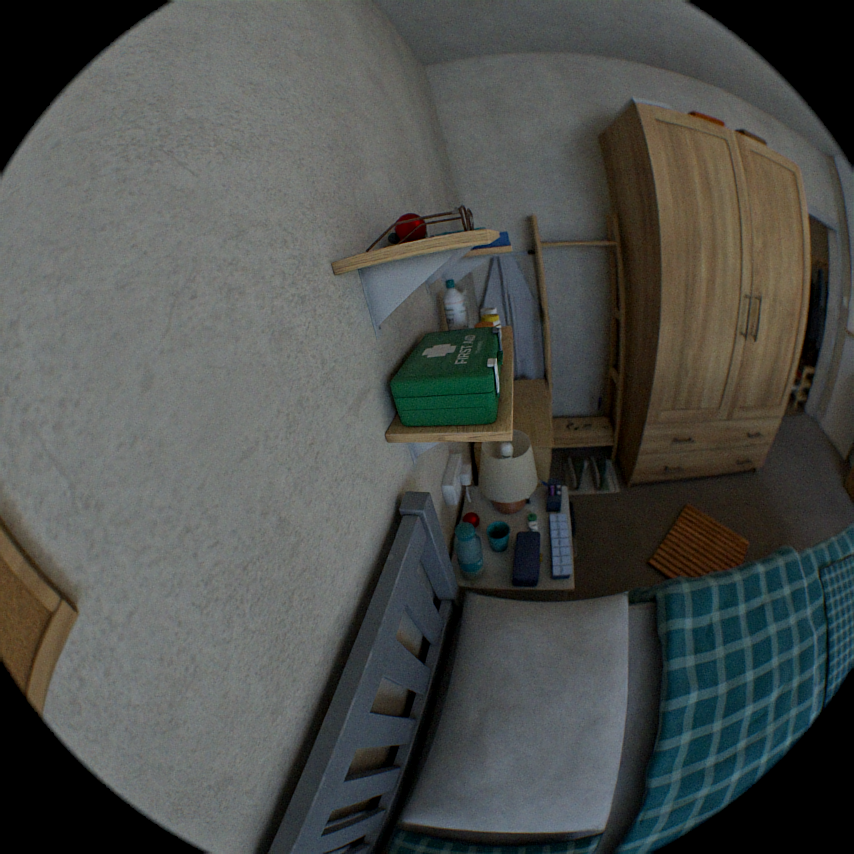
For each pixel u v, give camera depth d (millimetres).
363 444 472
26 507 54
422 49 753
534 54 752
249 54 128
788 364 829
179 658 134
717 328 939
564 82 842
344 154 389
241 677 185
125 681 76
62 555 73
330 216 375
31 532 53
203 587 184
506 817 174
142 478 151
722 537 1034
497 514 1021
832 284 646
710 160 533
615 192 1118
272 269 281
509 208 1425
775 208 470
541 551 855
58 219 53
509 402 547
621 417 1707
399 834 160
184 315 187
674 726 243
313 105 282
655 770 163
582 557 1302
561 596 776
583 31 420
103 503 116
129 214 113
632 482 1580
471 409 491
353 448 443
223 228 209
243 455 251
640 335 1275
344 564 394
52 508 75
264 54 148
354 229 443
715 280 833
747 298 793
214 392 222
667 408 1232
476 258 931
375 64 440
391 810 243
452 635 703
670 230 801
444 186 1145
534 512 990
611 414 1937
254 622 226
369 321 500
